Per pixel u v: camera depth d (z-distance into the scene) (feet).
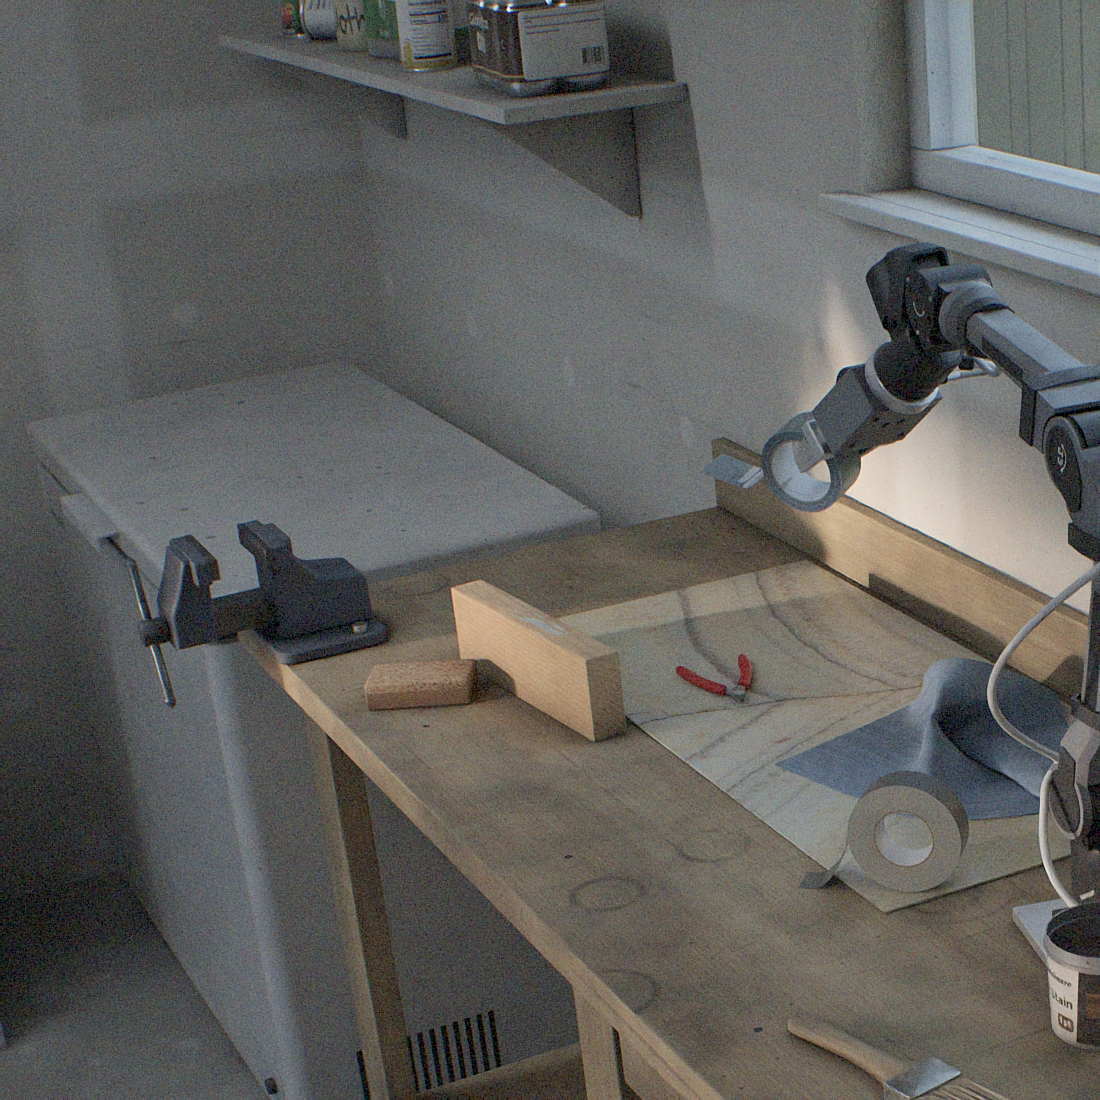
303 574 8.725
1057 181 7.810
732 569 9.407
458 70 10.279
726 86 9.202
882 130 8.458
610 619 8.932
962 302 6.326
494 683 8.427
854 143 8.462
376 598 9.297
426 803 7.531
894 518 8.968
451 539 10.337
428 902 10.864
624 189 10.116
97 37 12.300
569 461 11.736
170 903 12.436
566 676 7.925
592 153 9.979
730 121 9.253
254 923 10.542
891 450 8.844
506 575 9.467
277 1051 10.878
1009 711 7.799
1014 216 8.026
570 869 7.064
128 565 8.611
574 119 9.881
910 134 8.504
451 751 7.897
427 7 10.179
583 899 6.885
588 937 6.674
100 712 12.850
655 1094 6.848
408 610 9.154
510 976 11.235
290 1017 10.713
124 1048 12.179
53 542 12.809
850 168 8.536
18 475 12.949
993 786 7.421
